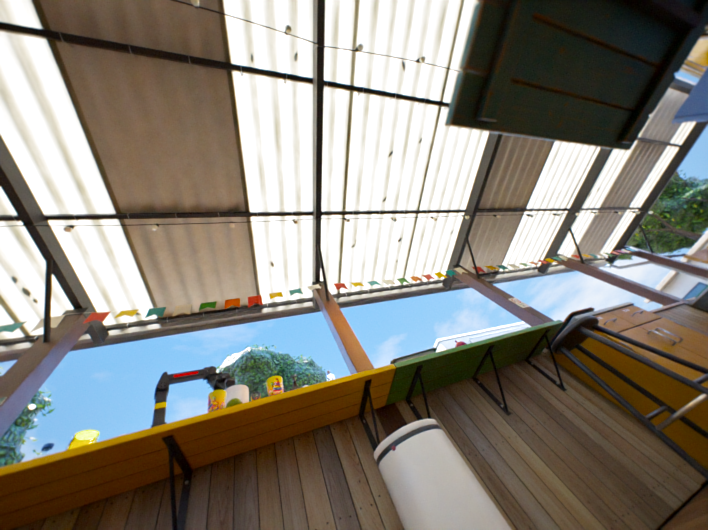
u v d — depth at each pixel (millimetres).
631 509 1147
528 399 1634
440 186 3037
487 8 418
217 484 1111
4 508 869
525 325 5647
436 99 2508
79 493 962
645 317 1865
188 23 1676
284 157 2269
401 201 2956
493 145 2778
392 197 2876
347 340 1983
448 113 504
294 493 1103
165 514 1011
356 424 1399
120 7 1548
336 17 1909
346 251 3023
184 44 1717
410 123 2510
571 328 1387
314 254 2671
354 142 2439
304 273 2945
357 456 1254
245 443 1184
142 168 1963
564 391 1714
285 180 2366
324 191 2558
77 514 992
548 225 4189
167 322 2553
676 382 1368
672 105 3841
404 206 2982
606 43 532
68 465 869
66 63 1565
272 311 2946
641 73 608
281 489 1112
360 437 1338
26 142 1659
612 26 516
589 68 549
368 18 2001
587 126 637
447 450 882
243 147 2113
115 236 2114
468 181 3124
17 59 1493
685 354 1516
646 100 643
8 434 4571
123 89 1710
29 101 1600
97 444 892
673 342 1615
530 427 1462
